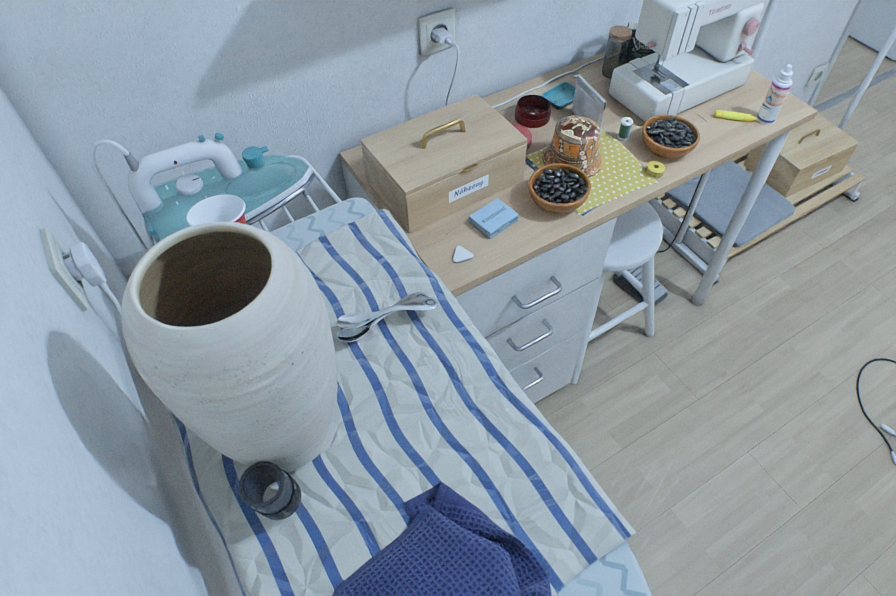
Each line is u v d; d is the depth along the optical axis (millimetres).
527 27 1369
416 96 1339
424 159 1152
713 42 1378
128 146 1071
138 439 728
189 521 777
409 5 1175
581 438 1731
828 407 1775
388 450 752
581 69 1508
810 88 2315
